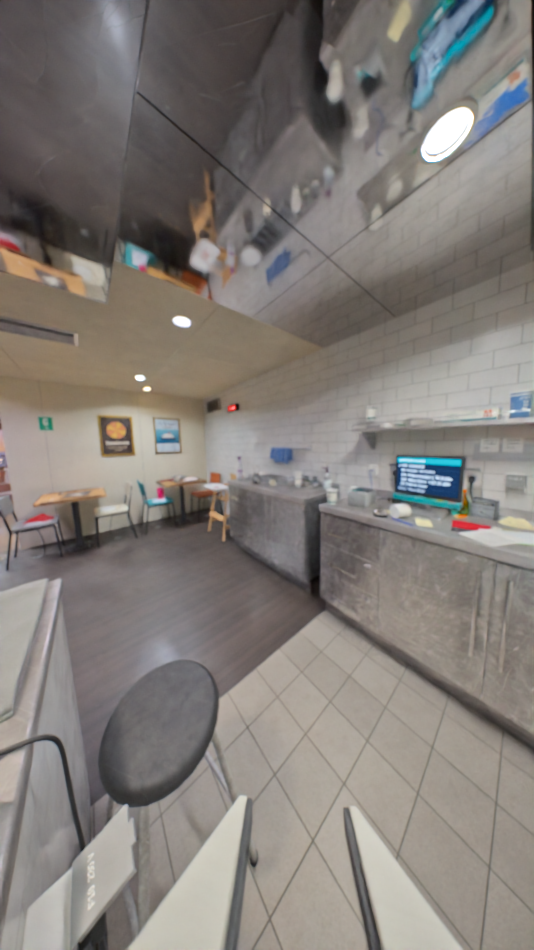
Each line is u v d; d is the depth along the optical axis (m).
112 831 0.329
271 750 0.968
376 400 1.819
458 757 0.927
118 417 3.544
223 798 0.837
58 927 0.273
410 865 0.690
